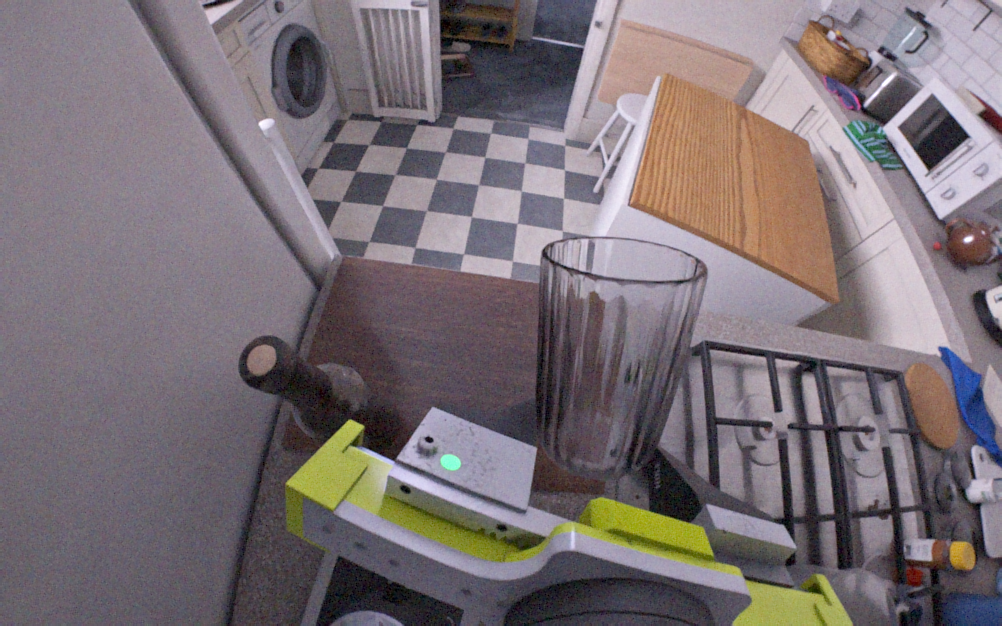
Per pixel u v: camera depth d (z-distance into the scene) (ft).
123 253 0.594
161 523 0.729
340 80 5.859
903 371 1.694
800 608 0.275
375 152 6.034
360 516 0.263
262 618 0.974
